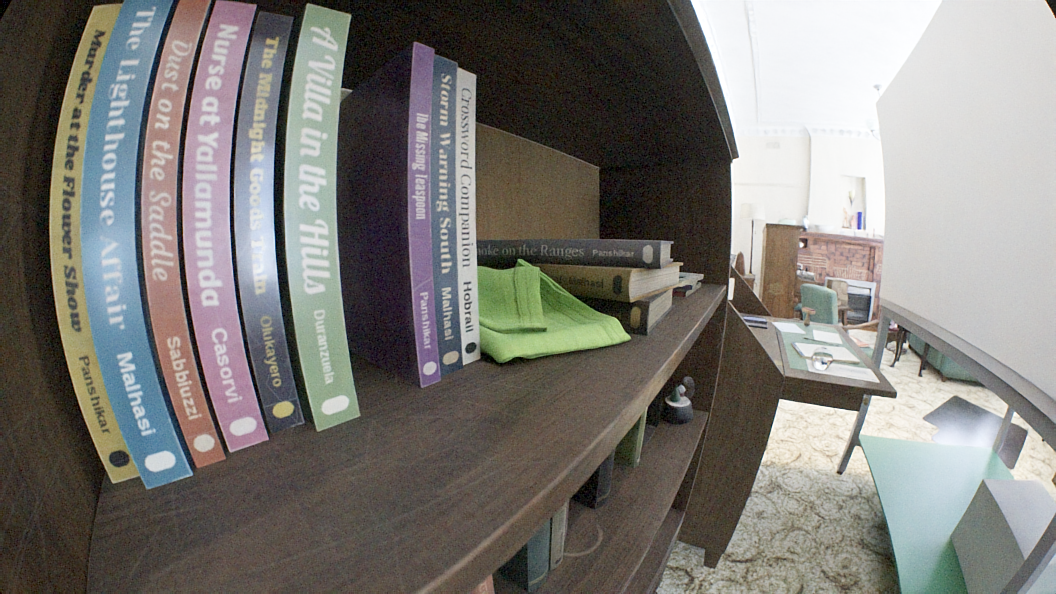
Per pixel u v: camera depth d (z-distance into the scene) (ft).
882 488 2.343
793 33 5.753
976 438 2.640
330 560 0.195
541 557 0.835
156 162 0.196
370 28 0.532
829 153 11.722
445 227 0.559
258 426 0.335
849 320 11.809
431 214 0.532
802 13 4.775
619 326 0.797
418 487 0.301
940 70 1.000
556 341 0.686
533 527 0.292
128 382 0.186
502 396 0.514
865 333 10.822
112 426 0.178
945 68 0.915
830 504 3.155
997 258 0.817
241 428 0.316
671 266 0.989
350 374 0.421
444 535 0.241
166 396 0.237
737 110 12.305
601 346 0.733
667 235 1.957
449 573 0.204
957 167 1.194
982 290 1.017
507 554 0.261
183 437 0.261
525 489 0.305
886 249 3.032
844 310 7.294
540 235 1.702
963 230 1.248
